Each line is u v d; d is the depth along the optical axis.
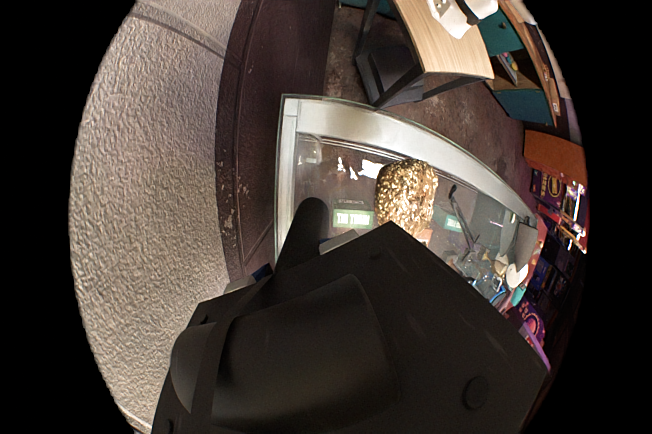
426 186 0.179
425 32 0.236
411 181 0.174
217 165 0.111
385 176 0.185
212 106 0.085
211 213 0.111
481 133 0.935
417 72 0.324
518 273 0.226
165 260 0.057
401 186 0.177
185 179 0.074
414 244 0.054
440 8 0.163
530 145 0.652
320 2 0.294
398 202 0.181
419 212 0.177
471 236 0.219
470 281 0.263
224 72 0.084
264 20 0.103
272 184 0.273
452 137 0.995
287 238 0.133
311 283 0.058
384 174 0.187
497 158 0.987
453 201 0.208
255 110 0.159
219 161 0.113
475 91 0.798
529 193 1.049
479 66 0.231
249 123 0.153
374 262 0.056
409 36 0.265
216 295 0.118
